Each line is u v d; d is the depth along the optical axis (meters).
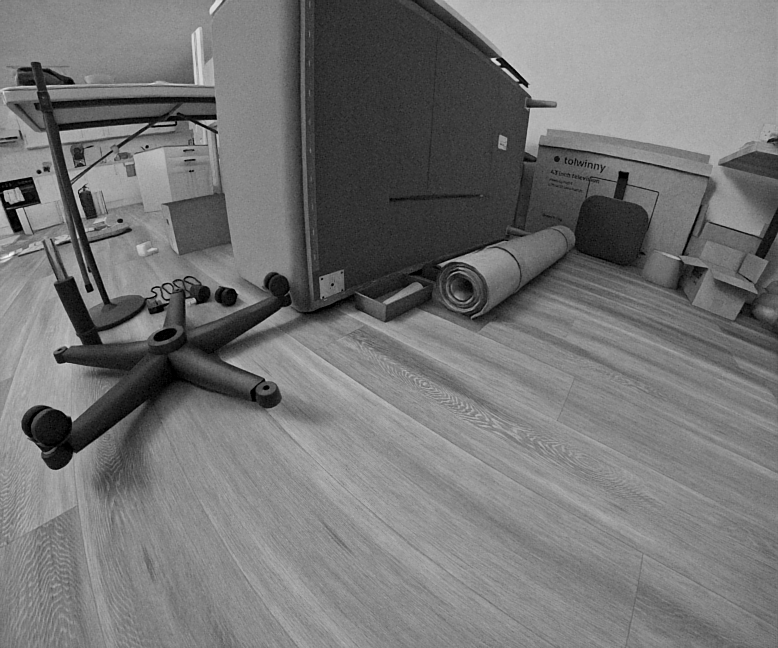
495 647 0.206
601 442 0.428
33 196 3.279
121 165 4.214
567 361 0.631
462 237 1.172
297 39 0.418
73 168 3.590
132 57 2.806
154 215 2.732
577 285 1.086
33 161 3.311
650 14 0.946
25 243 2.131
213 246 1.392
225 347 0.633
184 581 0.240
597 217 1.478
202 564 0.260
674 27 0.908
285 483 0.369
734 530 0.259
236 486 0.355
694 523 0.282
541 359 0.636
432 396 0.530
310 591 0.254
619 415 0.479
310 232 0.633
